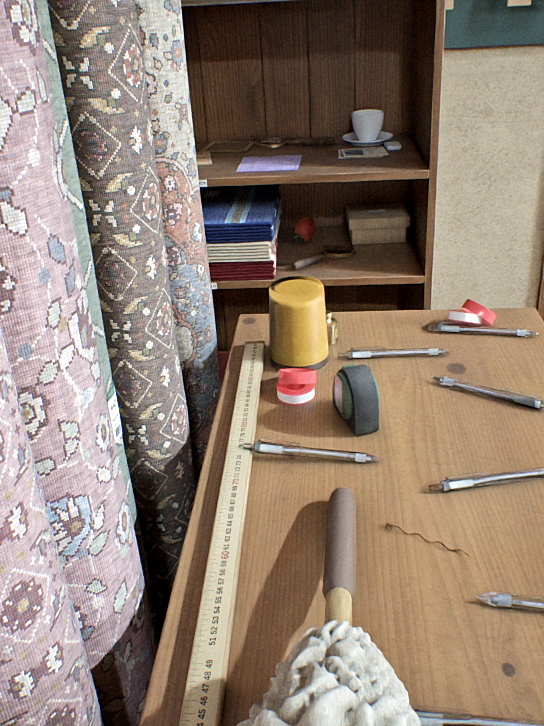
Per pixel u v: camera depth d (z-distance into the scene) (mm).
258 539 661
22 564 417
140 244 714
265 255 1837
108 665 611
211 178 1755
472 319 984
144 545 882
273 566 630
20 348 472
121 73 643
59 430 511
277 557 640
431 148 1693
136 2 811
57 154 469
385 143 1930
